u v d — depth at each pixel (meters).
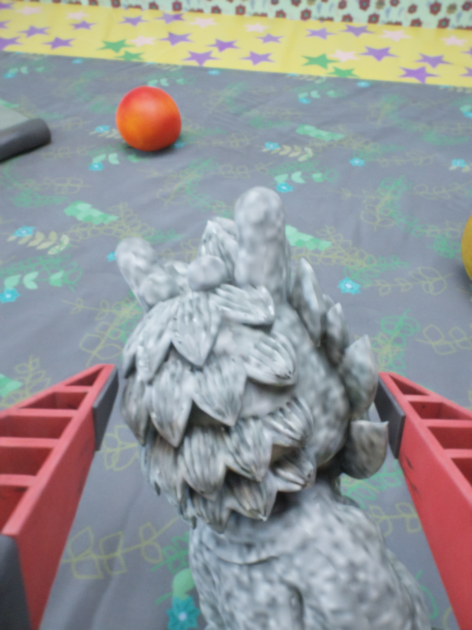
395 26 0.716
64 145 0.500
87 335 0.338
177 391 0.123
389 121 0.532
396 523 0.256
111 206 0.433
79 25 0.720
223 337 0.125
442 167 0.473
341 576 0.128
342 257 0.389
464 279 0.373
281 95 0.572
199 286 0.133
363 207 0.432
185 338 0.125
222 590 0.149
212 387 0.120
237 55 0.649
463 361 0.323
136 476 0.272
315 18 0.730
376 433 0.126
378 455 0.129
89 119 0.535
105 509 0.260
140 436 0.133
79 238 0.405
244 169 0.471
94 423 0.123
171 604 0.231
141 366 0.131
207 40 0.682
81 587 0.236
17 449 0.103
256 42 0.678
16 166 0.475
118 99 0.566
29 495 0.087
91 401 0.122
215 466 0.122
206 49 0.662
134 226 0.415
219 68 0.620
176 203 0.436
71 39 0.685
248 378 0.122
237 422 0.123
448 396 0.306
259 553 0.136
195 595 0.234
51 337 0.337
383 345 0.332
